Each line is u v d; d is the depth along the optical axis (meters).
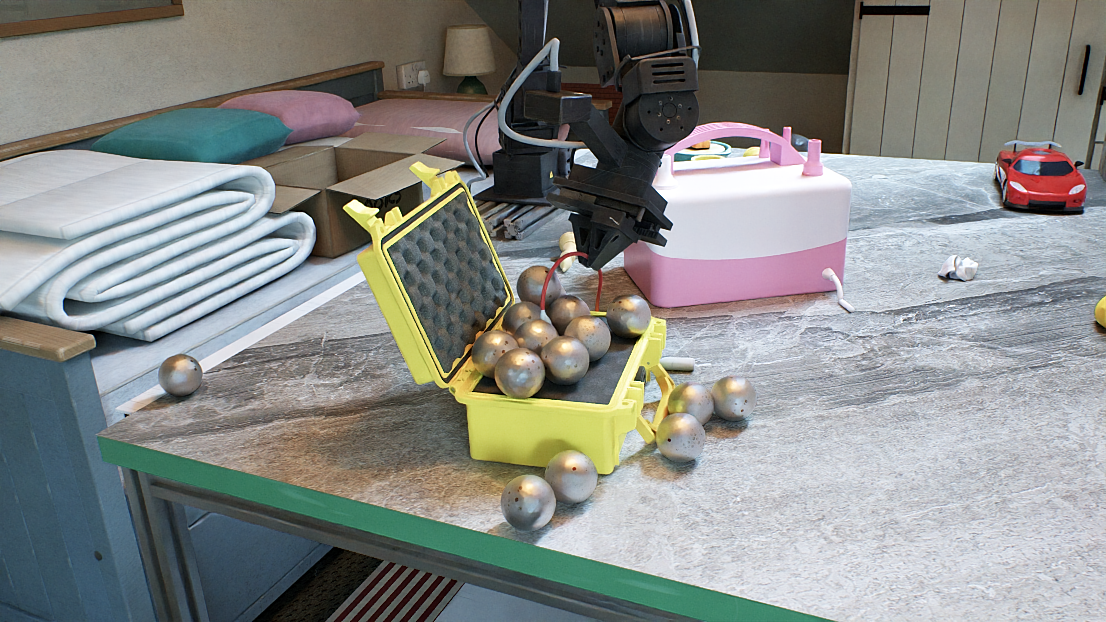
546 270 0.879
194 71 2.599
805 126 3.919
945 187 1.573
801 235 1.115
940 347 0.993
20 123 2.158
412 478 0.789
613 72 0.865
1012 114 2.831
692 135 1.147
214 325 1.664
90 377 1.334
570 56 4.164
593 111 0.812
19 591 1.615
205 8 2.604
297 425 0.882
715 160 1.219
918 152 2.987
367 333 1.080
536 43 1.361
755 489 0.757
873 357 0.976
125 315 1.526
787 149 1.173
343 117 2.546
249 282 1.773
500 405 0.774
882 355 0.980
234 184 1.829
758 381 0.934
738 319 1.081
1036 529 0.695
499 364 0.765
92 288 1.463
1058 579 0.642
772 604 0.629
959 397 0.889
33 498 1.482
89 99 2.313
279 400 0.931
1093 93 2.720
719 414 0.851
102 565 1.438
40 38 2.175
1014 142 1.590
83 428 1.335
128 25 2.386
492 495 0.761
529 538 0.706
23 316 1.454
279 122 2.309
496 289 0.936
